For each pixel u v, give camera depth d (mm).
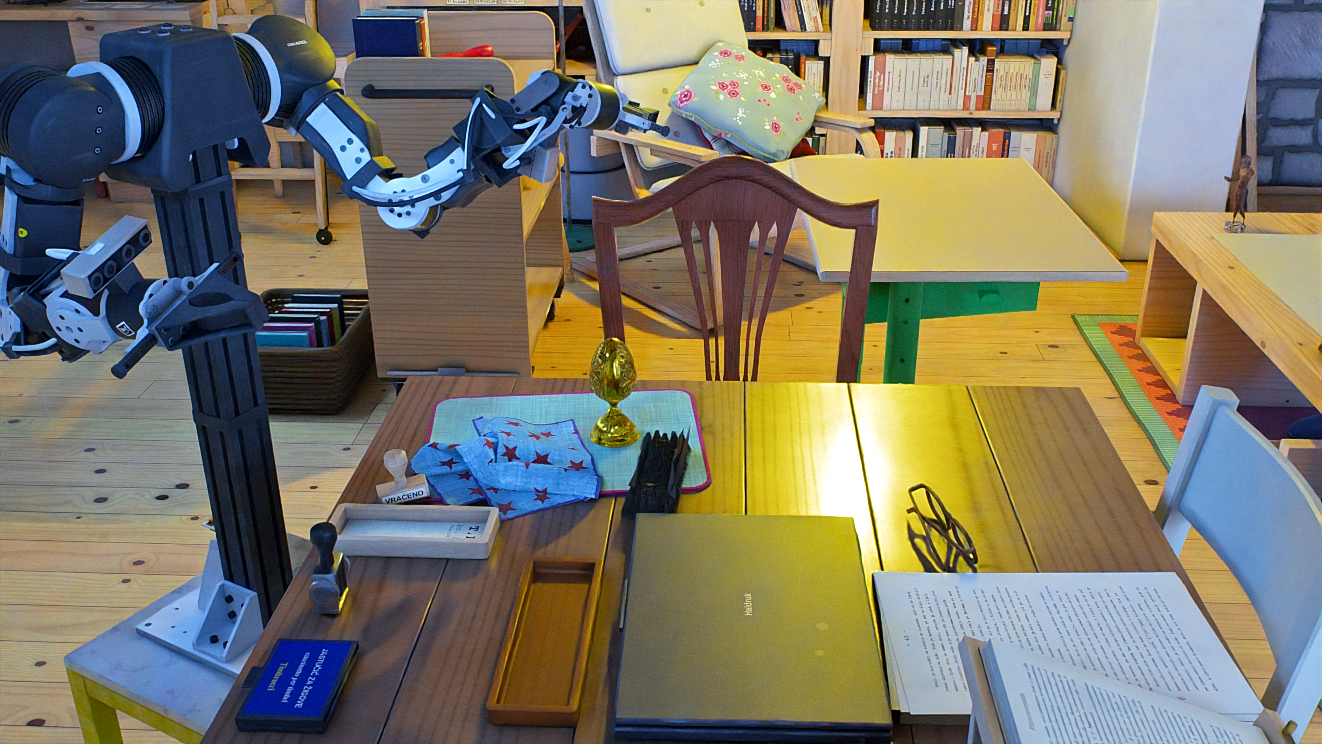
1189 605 1187
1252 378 3239
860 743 1025
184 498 2901
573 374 3505
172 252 1431
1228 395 1381
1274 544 1241
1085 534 1328
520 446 1450
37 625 2458
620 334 1988
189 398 3385
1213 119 4083
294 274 4262
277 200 5050
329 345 3410
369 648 1160
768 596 1189
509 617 1202
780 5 4927
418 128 2954
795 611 1166
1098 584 1220
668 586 1205
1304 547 1173
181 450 3115
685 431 1542
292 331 3243
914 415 1585
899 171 2572
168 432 3204
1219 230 3346
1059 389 1651
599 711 1078
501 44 3533
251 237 4626
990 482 1430
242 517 1545
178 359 3622
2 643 2407
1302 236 3288
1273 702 1144
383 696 1098
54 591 2563
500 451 1434
